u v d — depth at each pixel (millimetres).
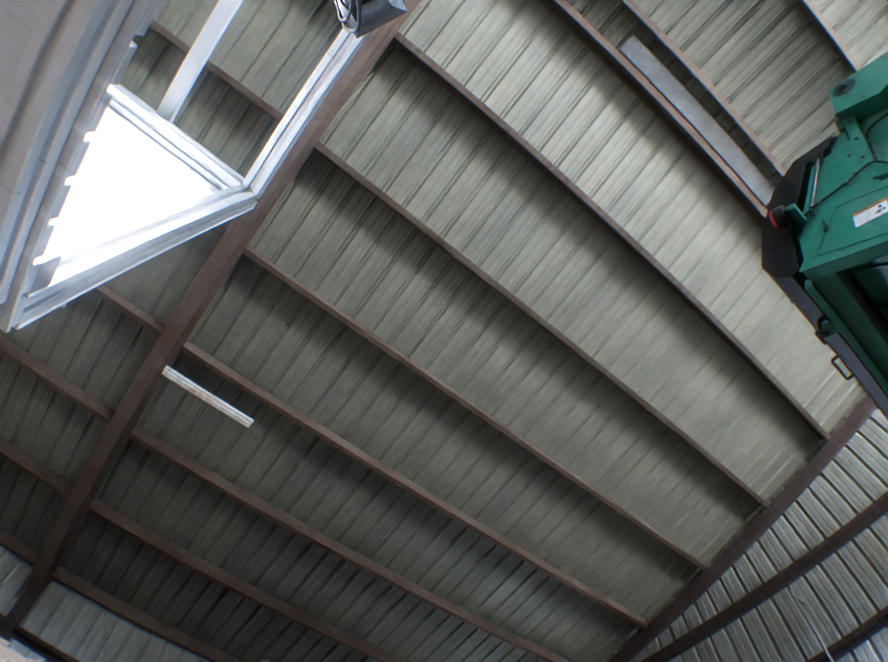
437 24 5427
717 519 8065
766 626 6800
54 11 275
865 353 2235
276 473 6965
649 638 8128
